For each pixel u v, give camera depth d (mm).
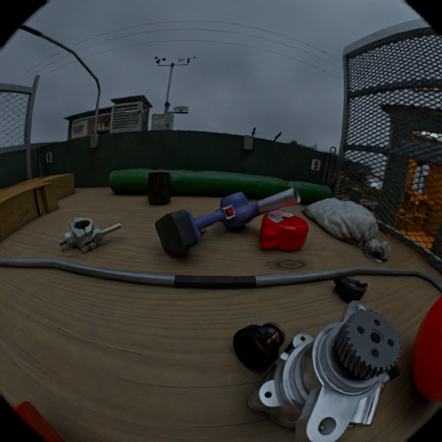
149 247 314
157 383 99
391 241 459
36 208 335
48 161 643
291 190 329
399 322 144
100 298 175
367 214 390
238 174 740
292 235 330
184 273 258
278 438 52
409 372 60
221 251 332
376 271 265
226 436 58
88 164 718
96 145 668
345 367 51
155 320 168
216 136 768
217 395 97
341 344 58
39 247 225
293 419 51
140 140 724
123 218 429
